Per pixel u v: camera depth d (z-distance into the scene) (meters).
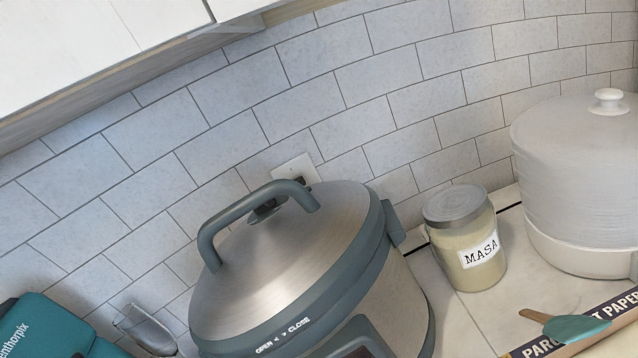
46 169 0.159
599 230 0.562
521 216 0.726
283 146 0.416
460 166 0.690
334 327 0.297
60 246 0.203
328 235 0.289
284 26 0.301
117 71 0.102
